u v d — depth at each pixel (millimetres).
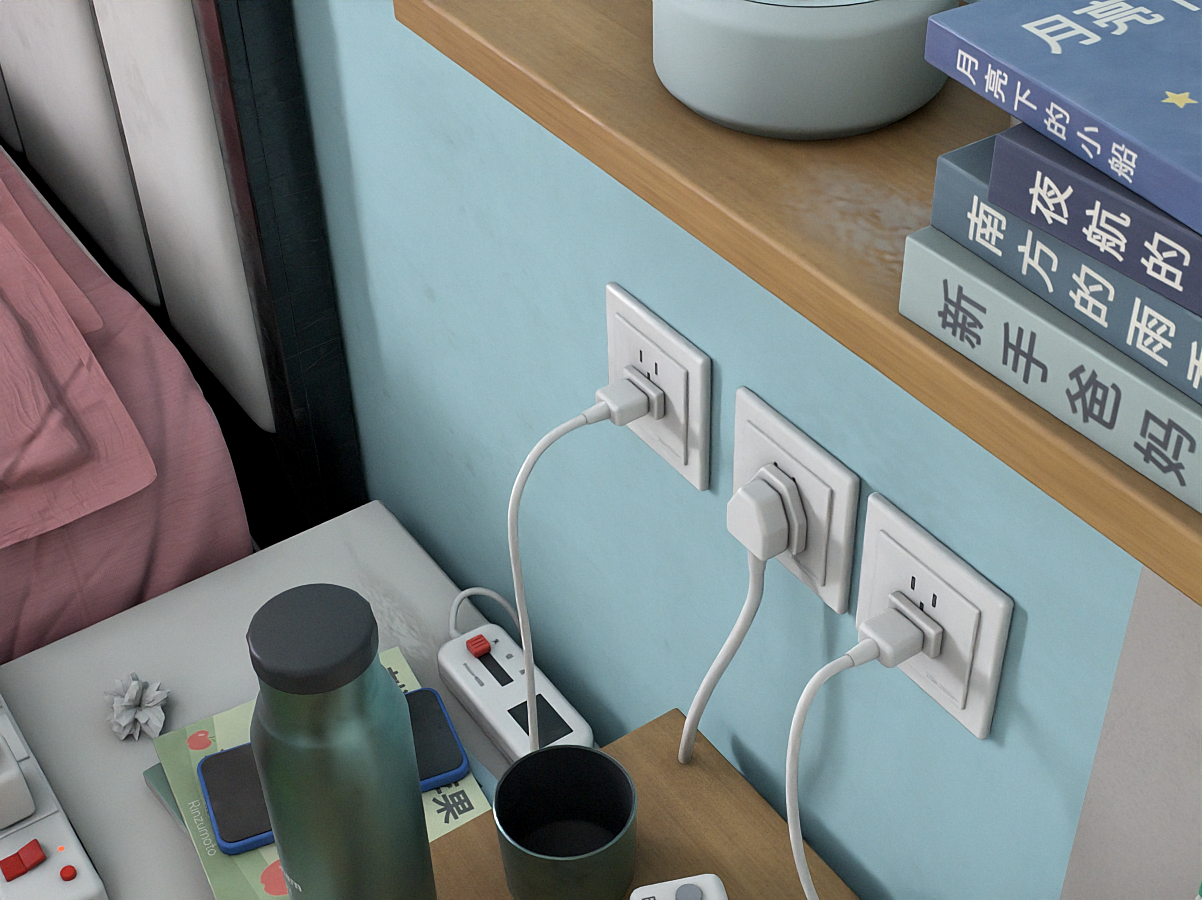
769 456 790
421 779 1031
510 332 1010
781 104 490
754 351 782
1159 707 635
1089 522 394
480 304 1032
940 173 410
